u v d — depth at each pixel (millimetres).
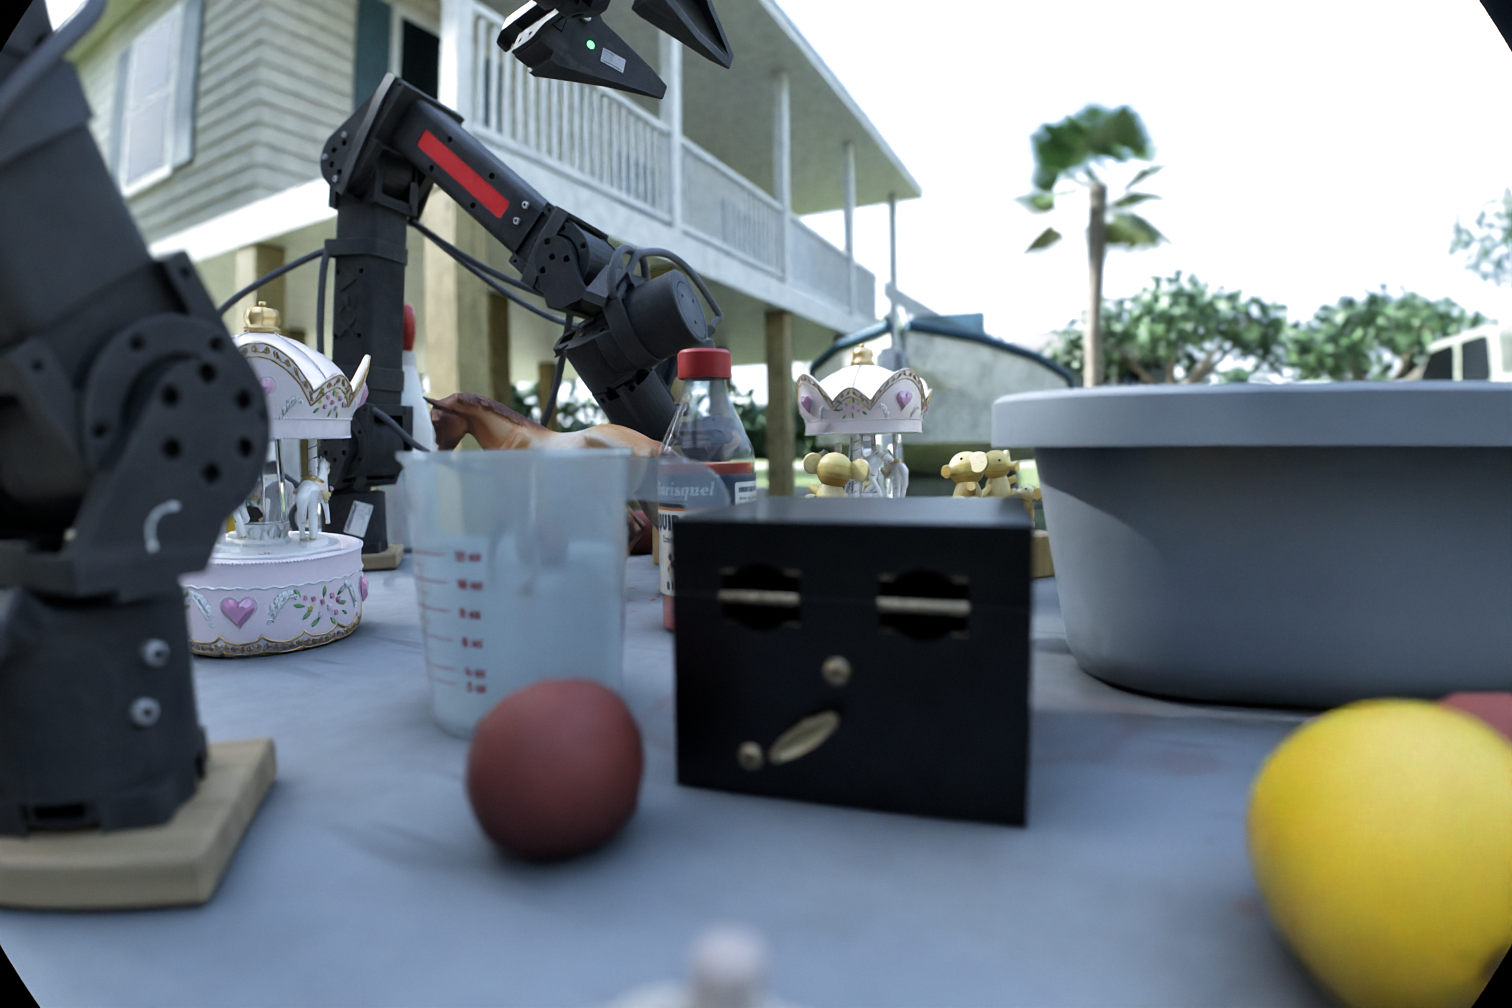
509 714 195
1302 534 267
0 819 155
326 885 179
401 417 717
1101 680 340
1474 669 250
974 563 207
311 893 175
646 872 191
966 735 211
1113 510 296
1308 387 244
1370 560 259
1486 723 152
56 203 156
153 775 178
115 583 164
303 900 172
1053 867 187
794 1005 141
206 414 189
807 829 212
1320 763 131
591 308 640
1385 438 235
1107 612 309
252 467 214
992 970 149
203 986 136
